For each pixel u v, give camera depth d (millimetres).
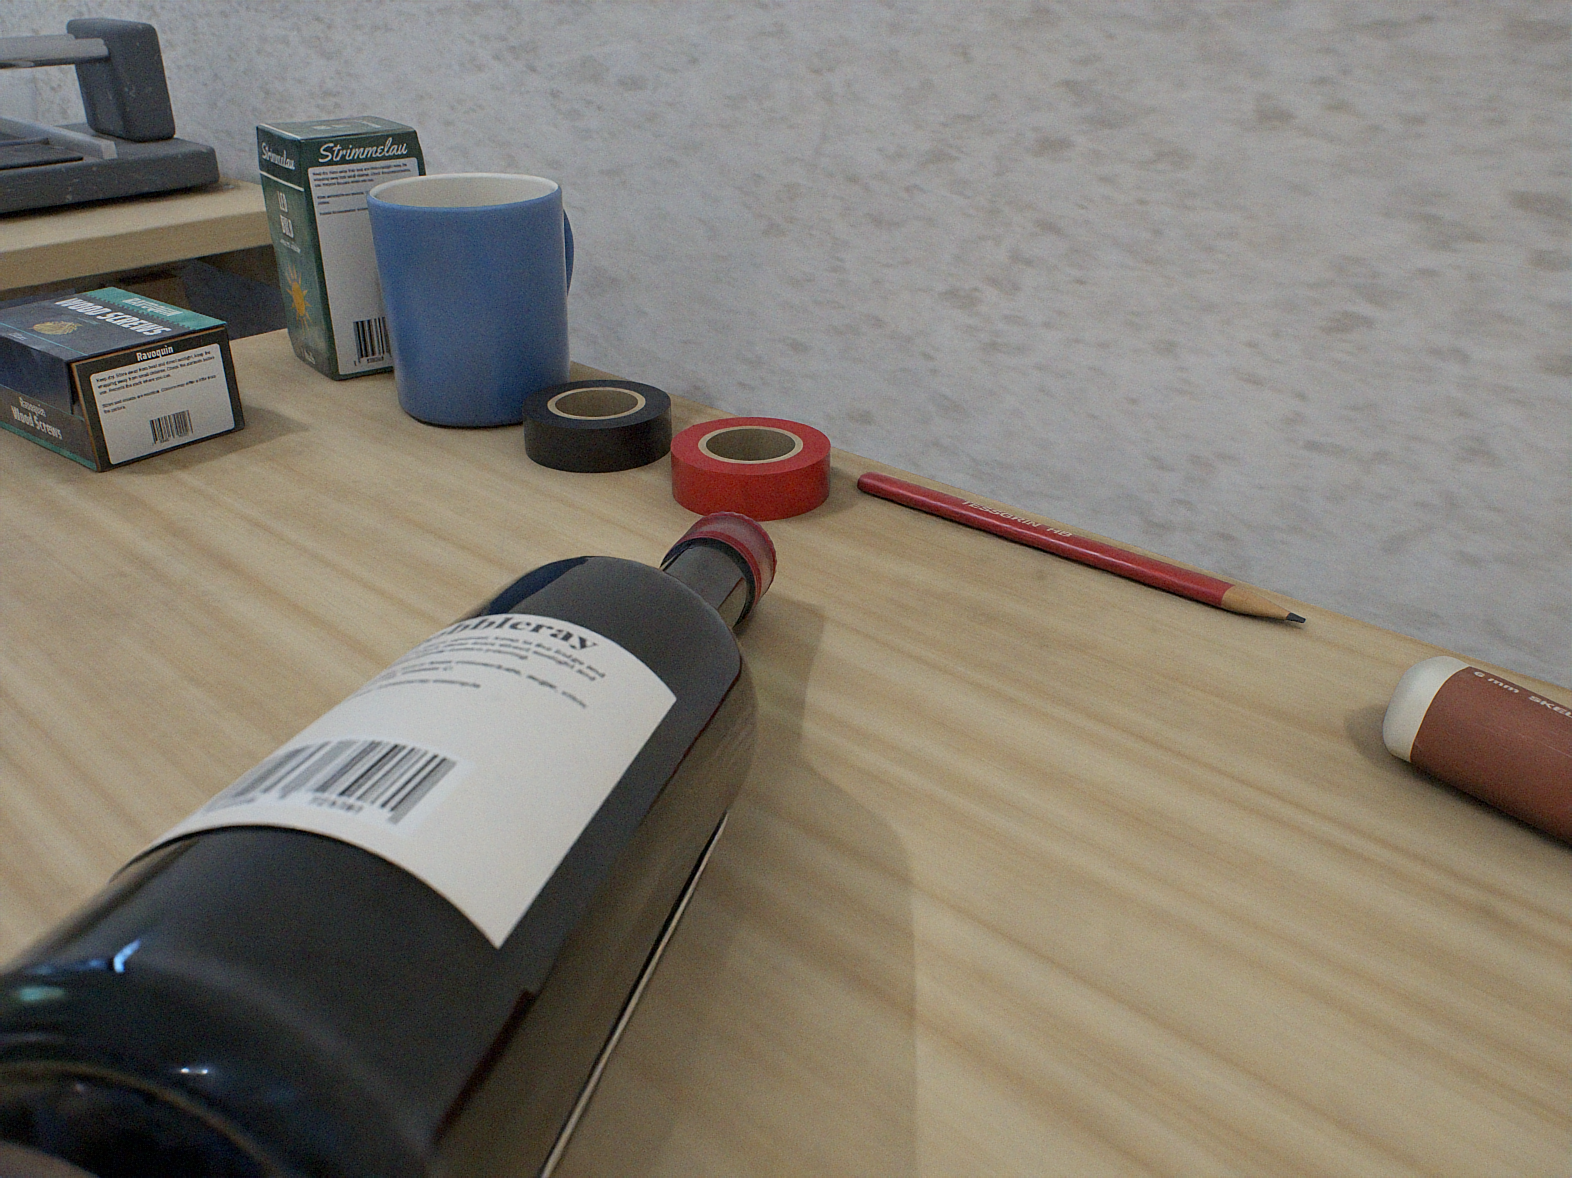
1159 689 391
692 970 287
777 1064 264
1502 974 287
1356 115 429
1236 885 313
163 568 459
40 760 356
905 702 384
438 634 261
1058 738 368
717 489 493
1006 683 394
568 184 707
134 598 439
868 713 379
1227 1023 274
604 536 484
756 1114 253
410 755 200
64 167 781
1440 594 462
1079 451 544
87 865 317
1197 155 469
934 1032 272
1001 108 516
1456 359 433
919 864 319
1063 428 545
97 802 340
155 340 537
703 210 645
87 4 1026
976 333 559
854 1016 275
